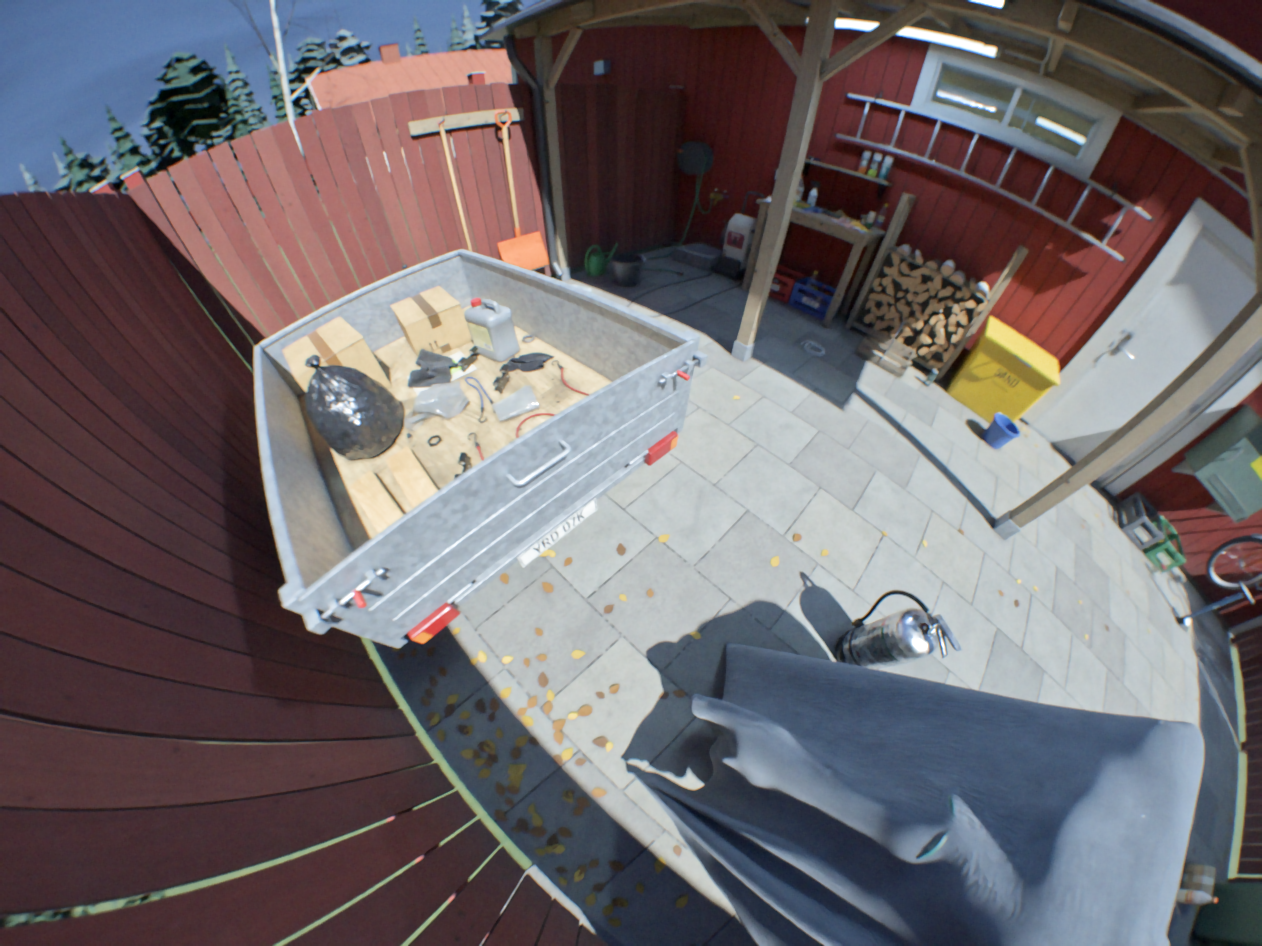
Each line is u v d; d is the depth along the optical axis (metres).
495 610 1.272
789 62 0.809
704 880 0.762
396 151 1.368
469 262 1.418
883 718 0.577
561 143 1.998
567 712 1.078
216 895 0.141
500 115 1.549
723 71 1.837
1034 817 0.221
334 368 0.877
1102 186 0.732
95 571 0.249
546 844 0.824
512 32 2.298
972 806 0.297
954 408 2.110
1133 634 1.058
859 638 1.059
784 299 2.814
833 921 0.308
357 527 0.897
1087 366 1.464
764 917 0.396
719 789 0.761
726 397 1.985
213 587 0.540
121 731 0.178
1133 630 1.071
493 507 0.729
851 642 1.099
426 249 1.985
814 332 2.537
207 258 1.005
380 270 1.856
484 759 0.967
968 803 0.305
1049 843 0.180
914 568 1.385
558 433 0.734
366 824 0.471
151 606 0.342
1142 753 0.173
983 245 1.616
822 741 0.615
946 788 0.347
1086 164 0.740
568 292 1.078
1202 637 0.904
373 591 0.593
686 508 1.549
